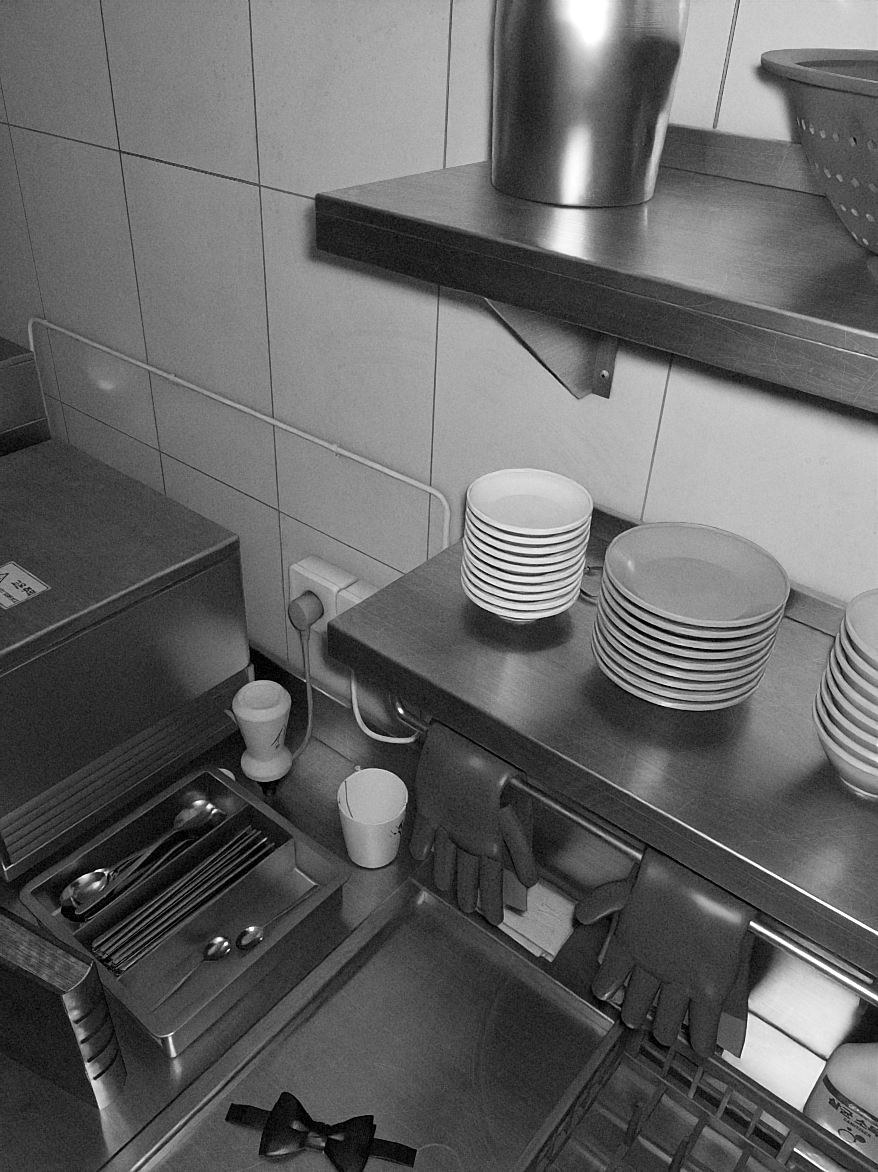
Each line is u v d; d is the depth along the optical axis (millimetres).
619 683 677
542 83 541
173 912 1070
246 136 979
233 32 931
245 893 1110
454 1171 894
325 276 992
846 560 755
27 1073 952
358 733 1295
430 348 941
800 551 777
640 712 689
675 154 693
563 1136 907
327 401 1073
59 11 1085
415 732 1236
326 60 873
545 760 662
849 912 551
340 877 1098
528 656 738
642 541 711
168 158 1071
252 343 1114
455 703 699
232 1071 945
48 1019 857
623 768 641
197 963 1060
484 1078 971
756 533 796
